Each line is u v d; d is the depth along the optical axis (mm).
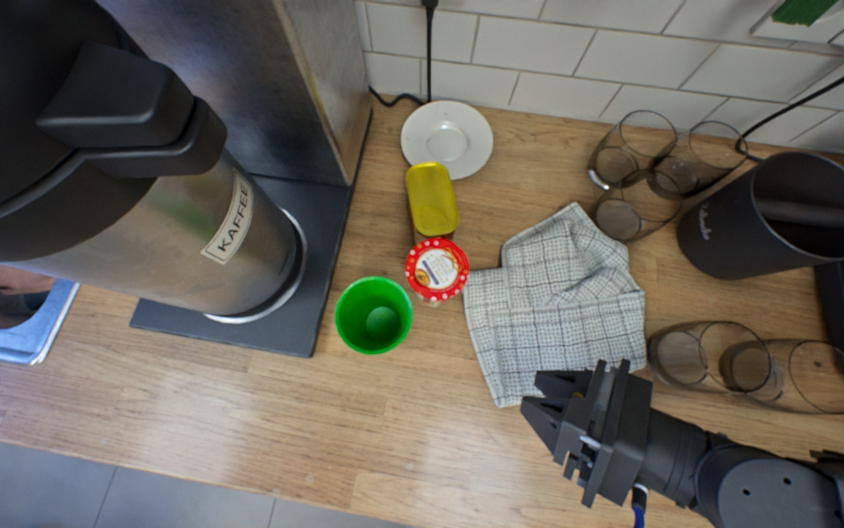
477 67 501
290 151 425
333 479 405
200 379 440
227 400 432
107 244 210
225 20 260
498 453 412
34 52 142
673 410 425
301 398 432
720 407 426
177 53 301
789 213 387
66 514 1170
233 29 267
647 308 464
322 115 351
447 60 498
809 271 478
